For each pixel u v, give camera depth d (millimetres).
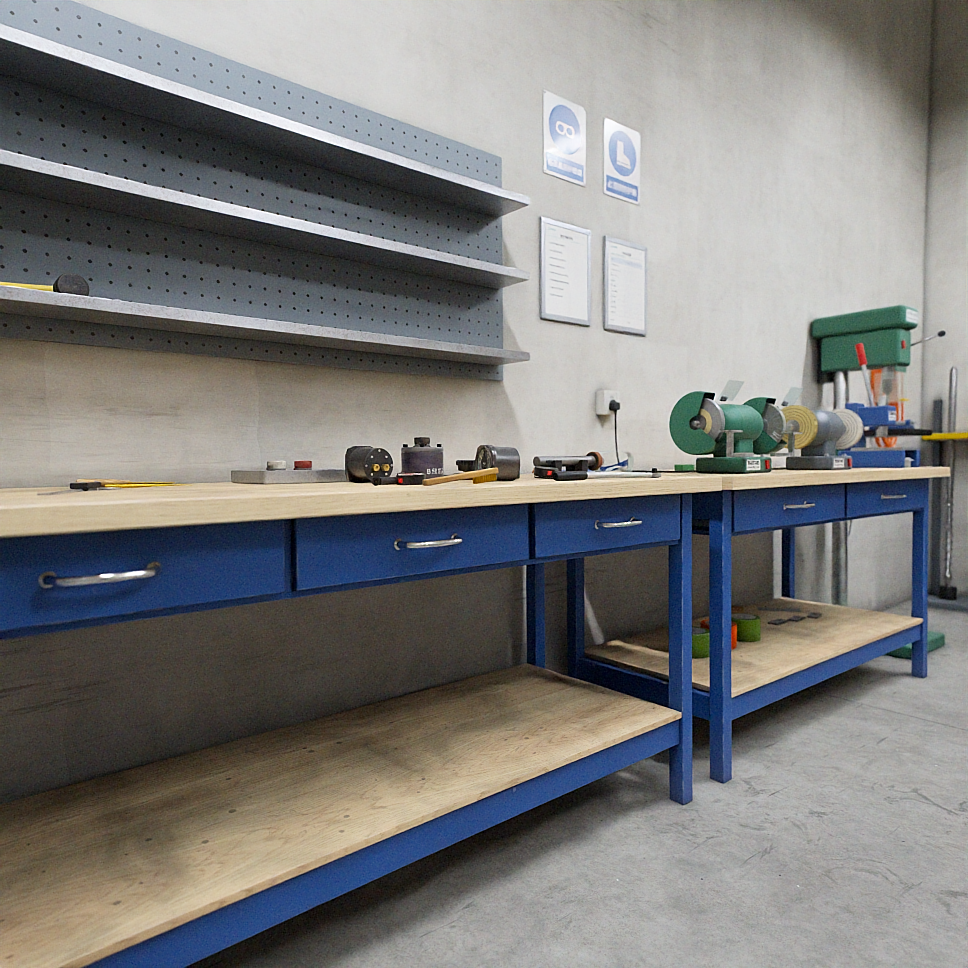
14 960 972
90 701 1549
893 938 1364
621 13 2613
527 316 2349
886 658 3209
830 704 2619
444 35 2110
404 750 1626
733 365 3153
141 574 965
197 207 1513
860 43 3852
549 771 1558
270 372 1789
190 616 1678
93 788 1465
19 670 1466
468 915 1429
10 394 1445
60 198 1463
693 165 2923
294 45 1814
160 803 1395
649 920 1411
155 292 1599
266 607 1796
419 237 2049
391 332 1995
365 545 1235
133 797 1422
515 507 1460
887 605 4280
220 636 1724
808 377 3595
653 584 2819
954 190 4388
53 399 1492
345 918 1425
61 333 1485
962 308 4369
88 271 1514
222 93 1685
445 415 2142
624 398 2679
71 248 1494
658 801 1889
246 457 1754
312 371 1861
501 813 1470
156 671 1633
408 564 1293
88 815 1355
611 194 2598
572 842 1691
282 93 1779
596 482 1535
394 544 1270
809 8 3491
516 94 2296
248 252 1731
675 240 2858
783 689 2213
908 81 4267
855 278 3903
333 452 1905
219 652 1723
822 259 3656
